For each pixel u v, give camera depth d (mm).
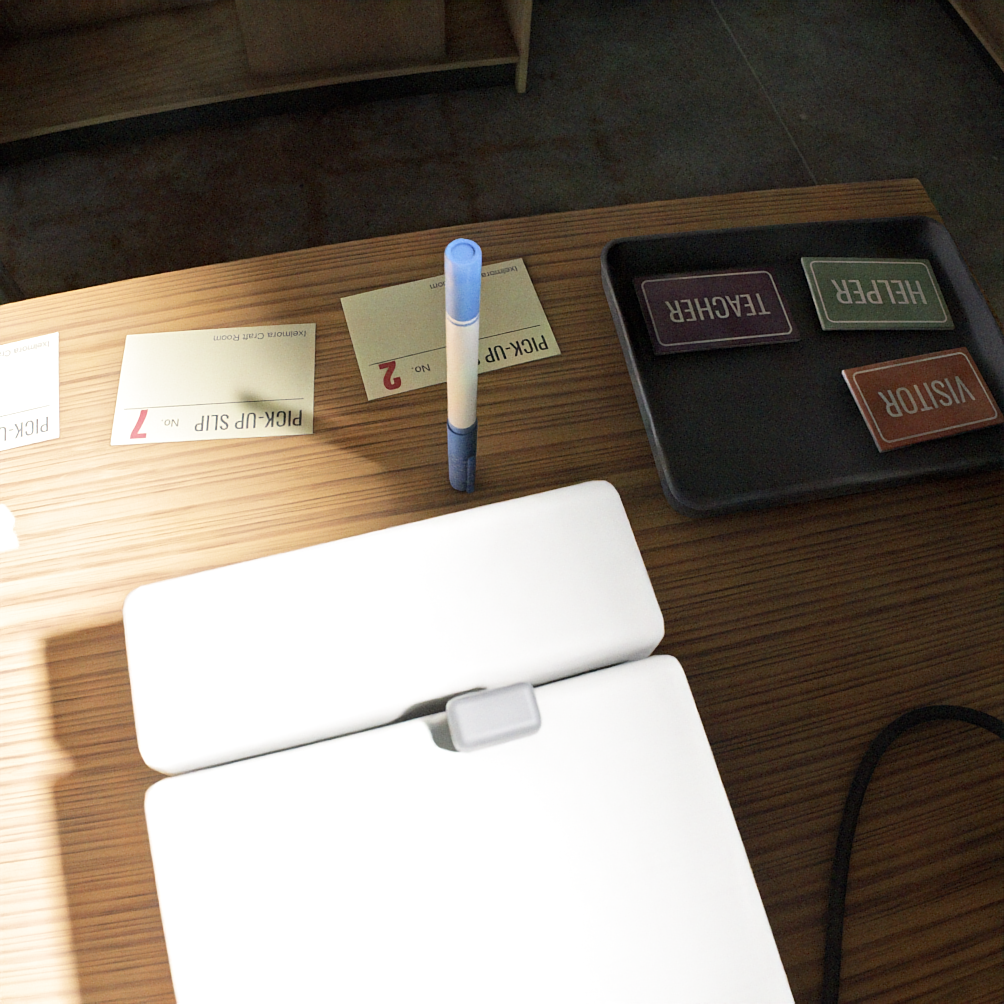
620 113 1800
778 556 377
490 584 234
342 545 238
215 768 210
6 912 300
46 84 1660
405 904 195
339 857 199
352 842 201
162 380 402
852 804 327
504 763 210
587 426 401
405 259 439
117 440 388
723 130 1794
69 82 1663
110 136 1695
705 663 356
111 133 1689
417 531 240
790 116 1829
